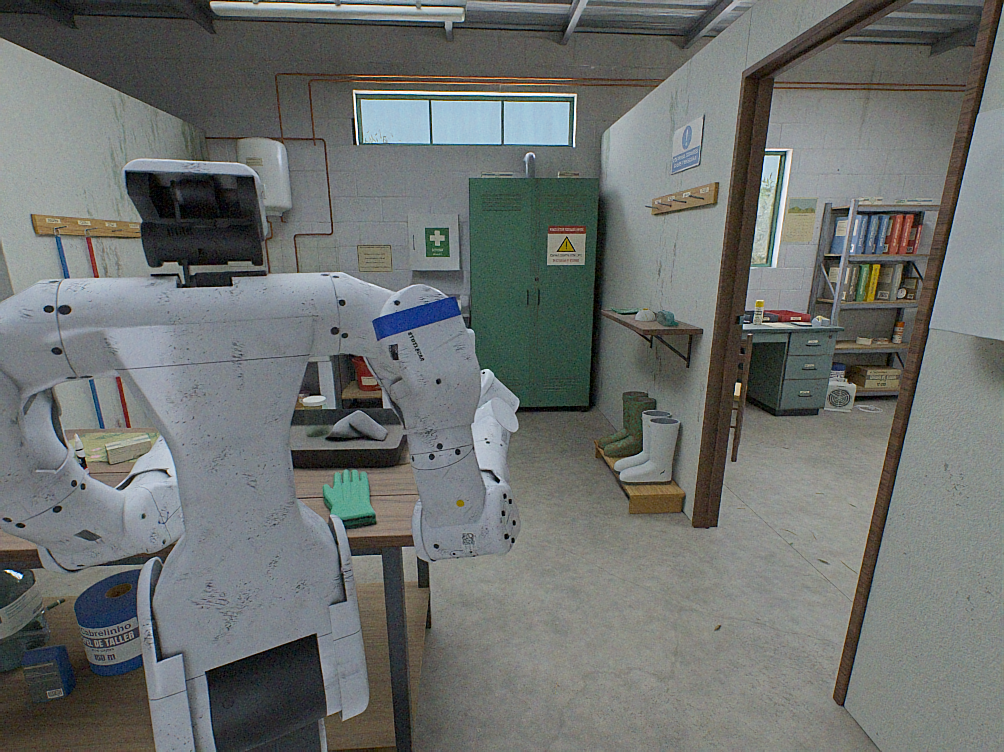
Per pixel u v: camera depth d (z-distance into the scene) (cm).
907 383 124.2
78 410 254.0
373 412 162.1
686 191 244.5
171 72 372.8
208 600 52.4
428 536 63.6
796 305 451.0
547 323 394.9
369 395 393.6
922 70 405.6
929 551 120.3
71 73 253.7
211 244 51.6
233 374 51.2
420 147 397.1
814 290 442.9
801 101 405.9
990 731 106.9
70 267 250.7
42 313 43.9
